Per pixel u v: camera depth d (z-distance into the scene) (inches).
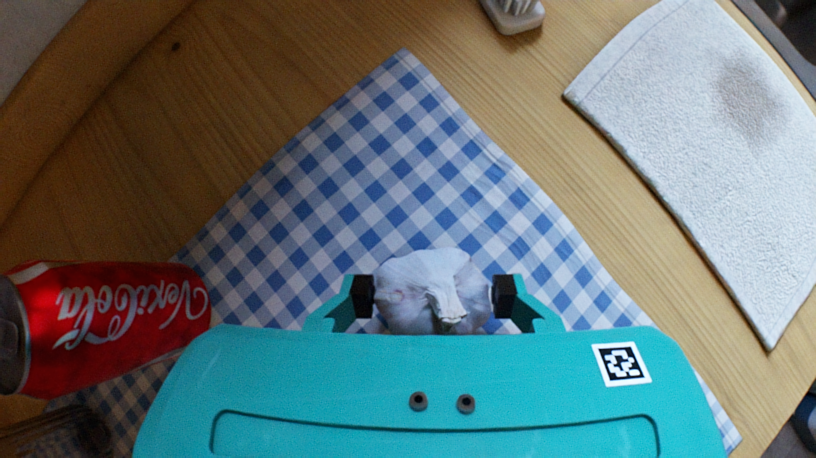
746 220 7.40
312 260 7.95
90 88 8.52
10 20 5.56
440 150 8.14
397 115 8.31
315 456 3.37
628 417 3.47
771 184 7.48
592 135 8.06
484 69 8.42
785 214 7.34
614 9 8.54
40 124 7.79
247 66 8.78
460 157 8.08
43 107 7.54
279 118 8.50
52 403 7.68
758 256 7.25
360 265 7.88
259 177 8.26
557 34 8.48
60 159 8.83
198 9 9.22
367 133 8.28
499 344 4.60
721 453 2.78
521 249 7.75
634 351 4.22
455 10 8.70
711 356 7.14
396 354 4.53
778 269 7.15
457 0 8.74
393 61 8.50
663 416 3.34
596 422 3.51
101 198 8.52
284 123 8.48
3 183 7.75
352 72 8.57
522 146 8.11
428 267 6.22
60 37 6.78
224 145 8.49
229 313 7.87
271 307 7.84
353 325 7.71
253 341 4.72
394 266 6.58
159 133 8.67
